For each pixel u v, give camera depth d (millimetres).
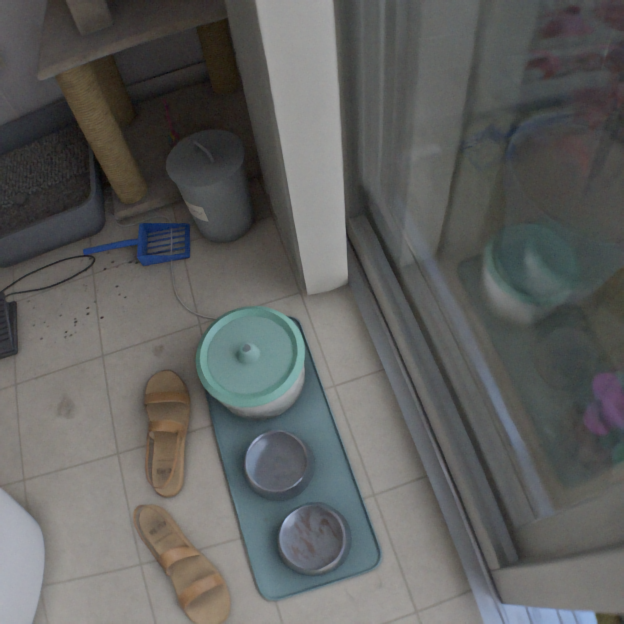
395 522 915
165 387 1061
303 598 862
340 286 1128
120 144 1140
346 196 1090
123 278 1219
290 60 623
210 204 1105
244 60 812
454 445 896
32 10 1155
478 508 840
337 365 1071
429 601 840
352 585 867
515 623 799
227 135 1105
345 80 828
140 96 1512
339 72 821
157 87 1506
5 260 1238
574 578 501
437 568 867
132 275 1220
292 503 944
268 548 907
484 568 852
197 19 911
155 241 1258
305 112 702
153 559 911
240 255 1220
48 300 1209
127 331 1149
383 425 1004
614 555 405
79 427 1048
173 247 1249
